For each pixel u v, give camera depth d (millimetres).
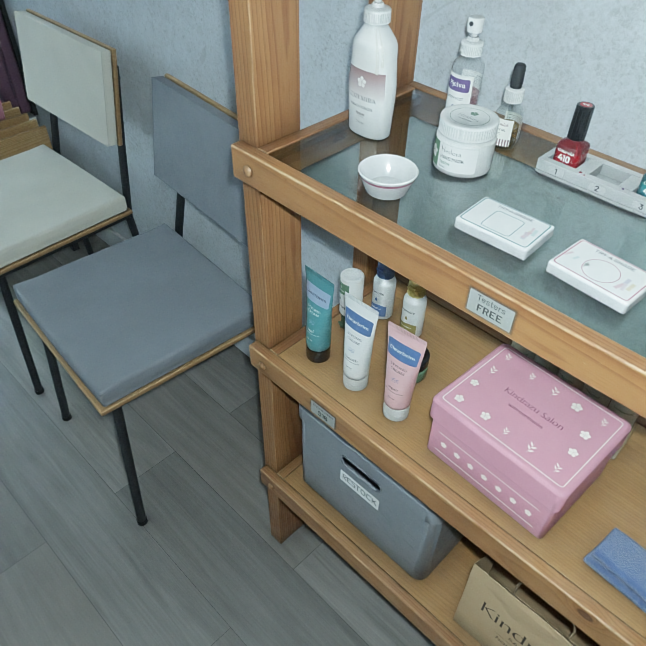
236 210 1279
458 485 852
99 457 1639
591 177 718
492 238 641
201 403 1777
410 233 658
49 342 1344
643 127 786
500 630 968
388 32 731
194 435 1696
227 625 1340
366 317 876
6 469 1606
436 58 950
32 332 1968
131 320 1335
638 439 914
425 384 982
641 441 912
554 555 782
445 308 1115
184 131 1326
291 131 815
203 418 1738
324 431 1075
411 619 1101
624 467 879
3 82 2078
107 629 1329
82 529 1492
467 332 1070
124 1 1478
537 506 767
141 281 1429
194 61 1395
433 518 962
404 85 934
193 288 1416
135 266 1468
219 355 1914
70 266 1463
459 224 662
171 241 1543
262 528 1503
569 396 827
